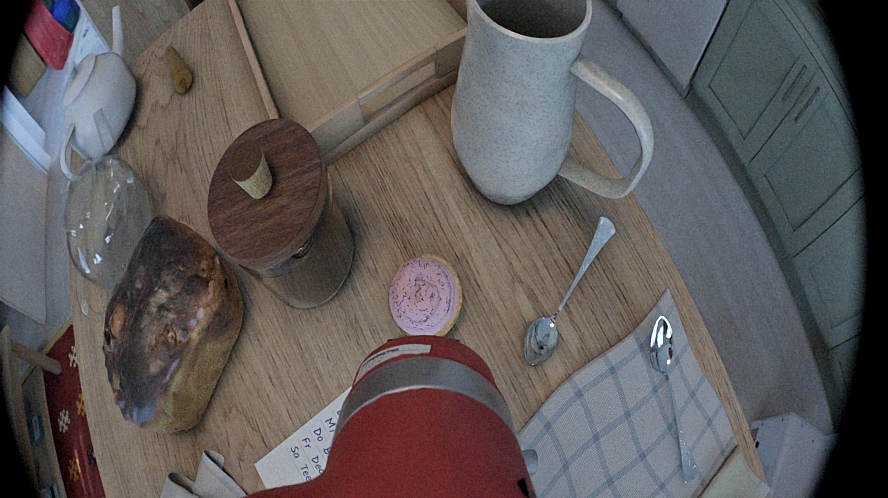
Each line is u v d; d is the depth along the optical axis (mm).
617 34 1619
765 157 1085
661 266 369
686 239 1301
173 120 474
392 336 368
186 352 298
